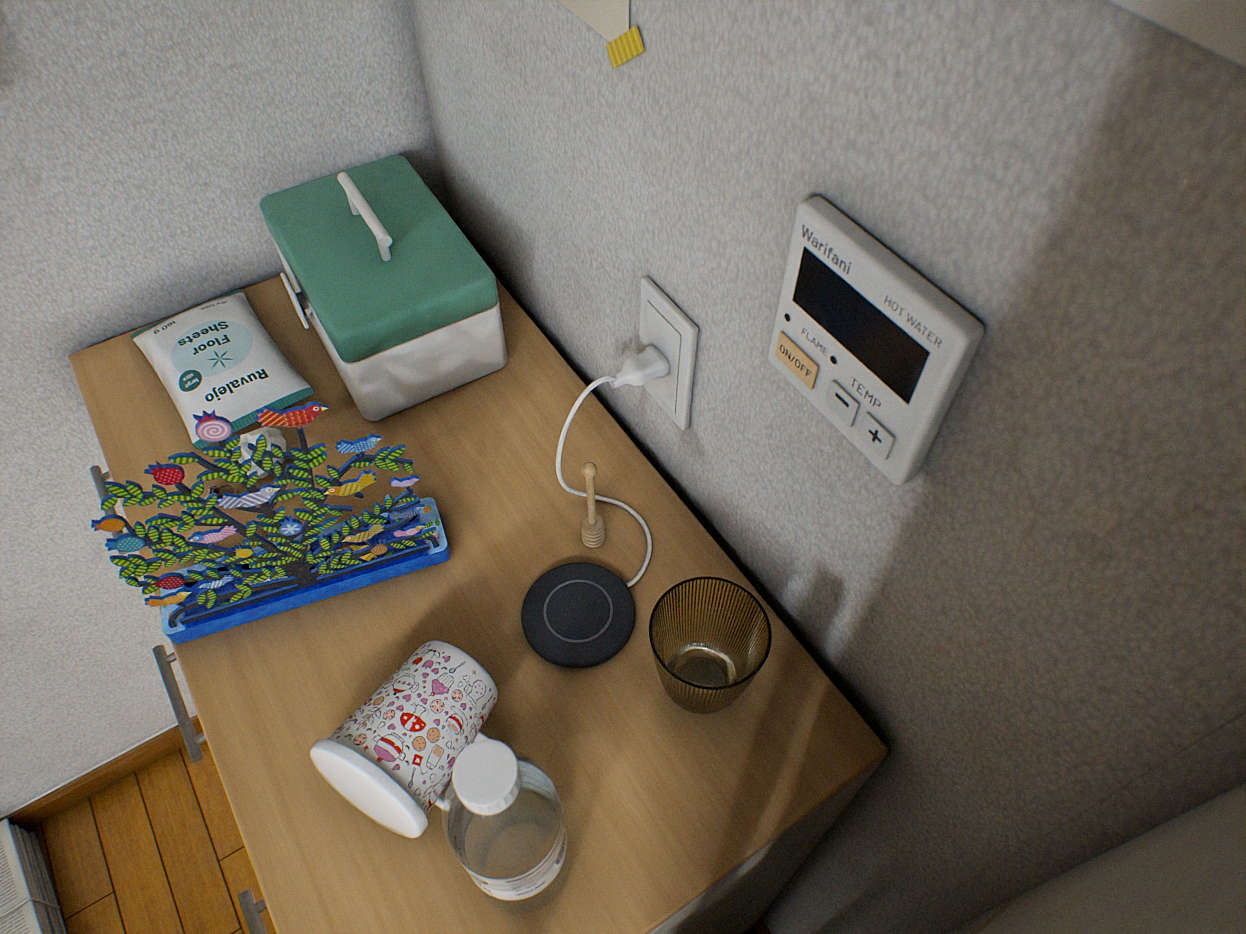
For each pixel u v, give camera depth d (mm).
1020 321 375
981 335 390
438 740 576
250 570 659
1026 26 312
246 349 836
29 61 705
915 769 650
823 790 625
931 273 407
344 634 697
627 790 625
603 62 577
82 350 885
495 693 624
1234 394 307
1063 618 436
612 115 599
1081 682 446
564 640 683
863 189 421
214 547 622
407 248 800
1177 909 266
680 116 528
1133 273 320
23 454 948
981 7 324
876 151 402
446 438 818
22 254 804
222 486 777
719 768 634
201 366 821
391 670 679
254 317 886
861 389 464
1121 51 288
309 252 795
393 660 684
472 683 605
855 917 924
